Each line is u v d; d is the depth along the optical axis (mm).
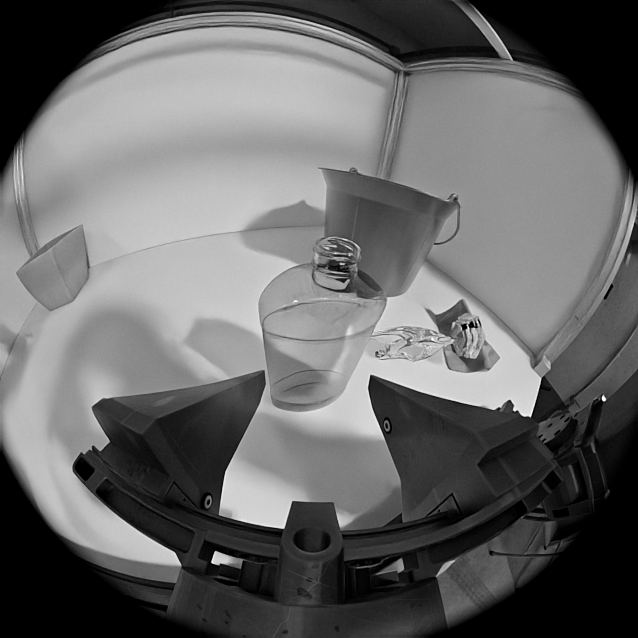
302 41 209
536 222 257
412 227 284
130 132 223
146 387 187
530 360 303
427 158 482
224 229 581
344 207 312
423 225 282
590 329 336
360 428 200
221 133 372
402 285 389
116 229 377
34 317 164
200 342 260
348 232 334
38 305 195
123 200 341
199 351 248
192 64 165
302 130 459
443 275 558
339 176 274
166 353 233
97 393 151
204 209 505
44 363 122
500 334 366
